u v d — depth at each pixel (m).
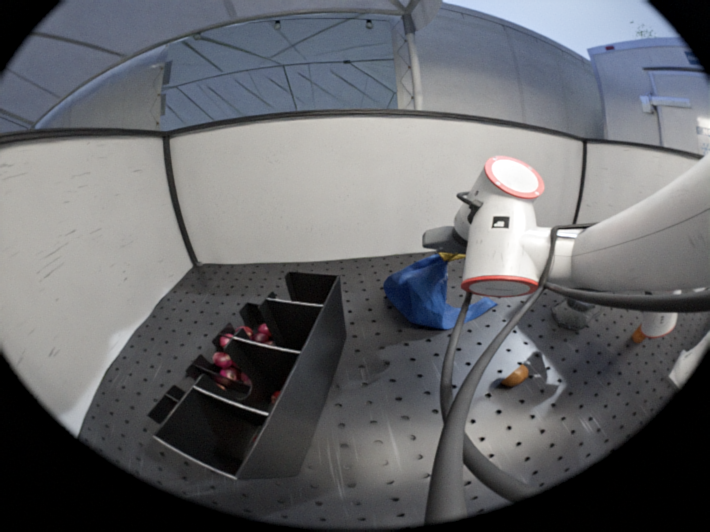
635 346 0.171
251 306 0.471
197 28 0.597
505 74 0.944
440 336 0.441
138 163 0.507
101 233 0.354
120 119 0.819
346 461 0.137
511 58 0.908
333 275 0.396
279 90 5.765
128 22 0.330
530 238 0.180
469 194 0.289
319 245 0.842
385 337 0.457
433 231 0.402
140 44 0.542
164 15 0.417
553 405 0.162
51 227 0.195
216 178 0.718
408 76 0.937
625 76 0.462
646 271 0.055
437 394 0.277
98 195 0.351
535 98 1.005
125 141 0.433
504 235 0.192
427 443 0.164
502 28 0.823
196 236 0.782
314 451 0.157
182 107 5.508
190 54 1.637
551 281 0.164
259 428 0.195
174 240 0.699
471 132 0.757
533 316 0.439
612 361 0.181
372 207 0.816
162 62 0.740
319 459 0.139
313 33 1.701
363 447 0.169
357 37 1.981
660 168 0.377
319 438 0.189
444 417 0.057
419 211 0.840
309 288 0.417
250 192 0.750
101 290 0.314
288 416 0.149
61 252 0.215
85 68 0.443
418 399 0.272
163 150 0.630
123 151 0.433
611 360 0.185
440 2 0.460
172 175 0.677
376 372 0.352
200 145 0.669
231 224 0.780
